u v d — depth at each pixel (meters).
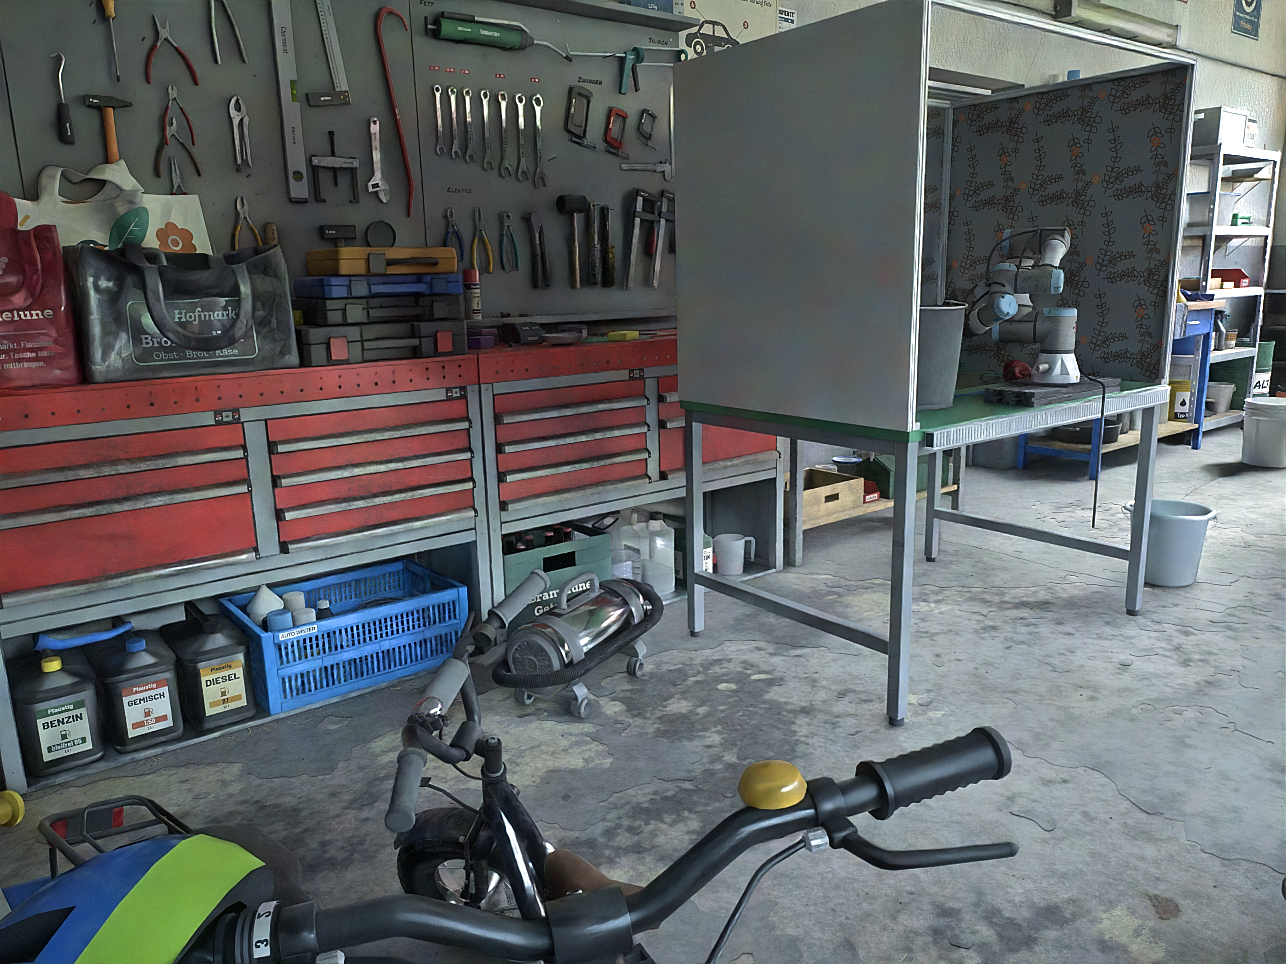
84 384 2.145
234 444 2.349
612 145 3.384
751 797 0.562
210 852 0.523
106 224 2.394
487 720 2.495
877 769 0.585
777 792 0.557
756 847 1.916
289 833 2.006
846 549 3.933
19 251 2.075
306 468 2.470
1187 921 1.671
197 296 2.282
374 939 0.511
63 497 2.139
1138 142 2.924
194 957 0.492
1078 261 3.130
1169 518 3.289
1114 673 2.686
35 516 2.089
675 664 2.823
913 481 2.277
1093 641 2.916
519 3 3.076
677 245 2.776
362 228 2.884
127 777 2.252
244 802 2.129
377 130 2.855
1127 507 3.433
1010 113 3.241
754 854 1.893
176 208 2.468
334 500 2.519
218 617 2.686
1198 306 5.415
